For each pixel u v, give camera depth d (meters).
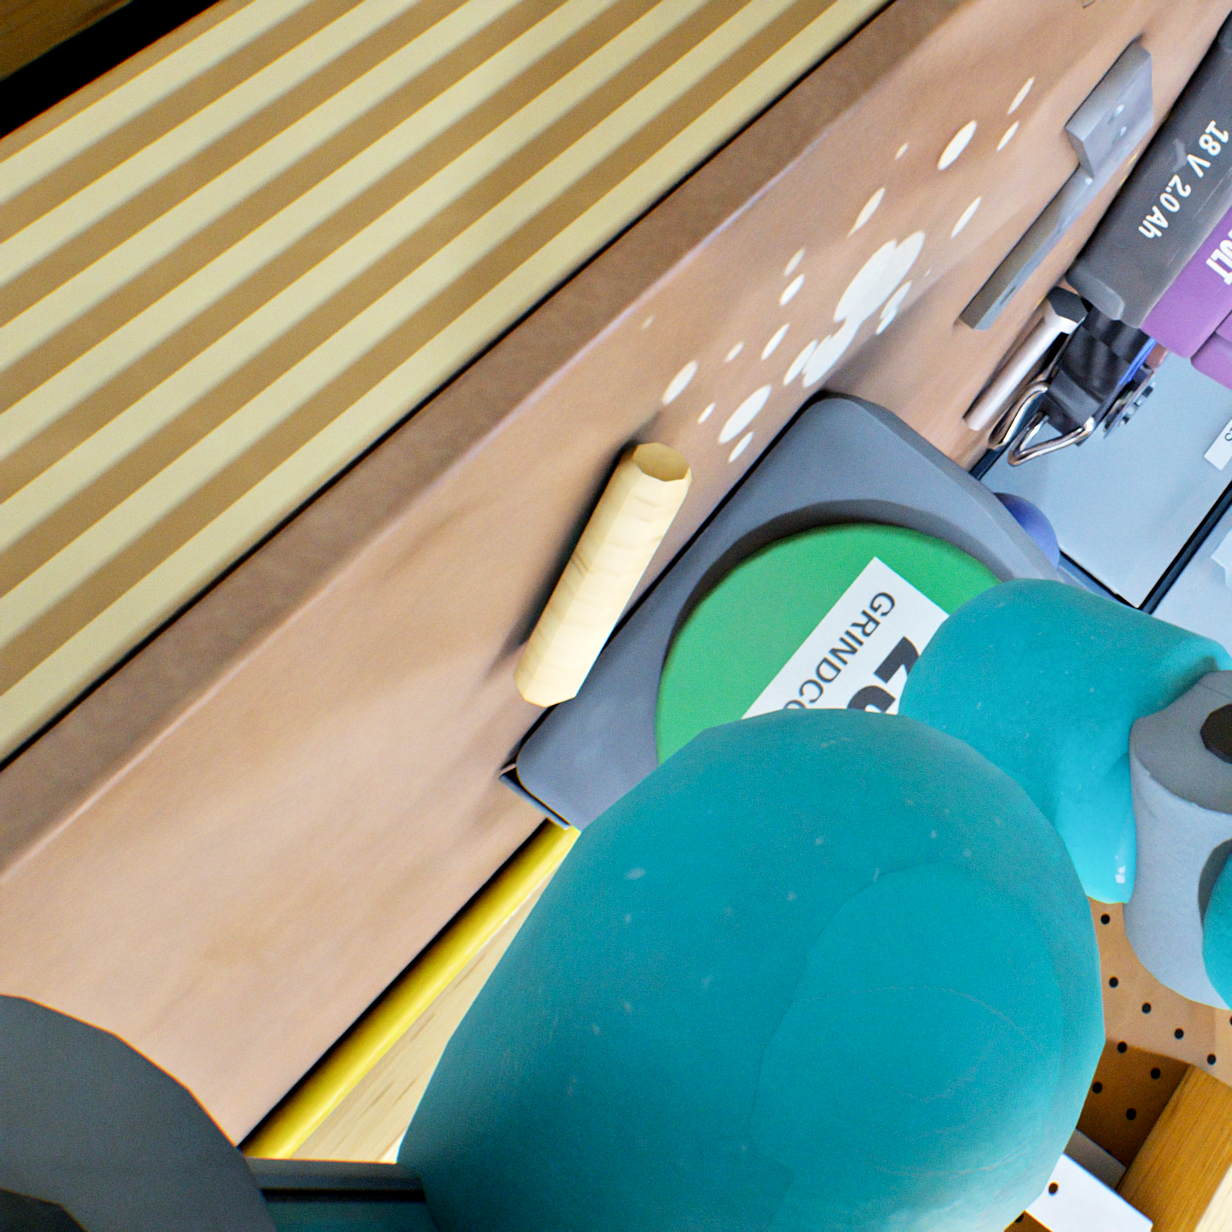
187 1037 0.138
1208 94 0.289
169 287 0.092
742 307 0.125
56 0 0.131
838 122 0.113
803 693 0.174
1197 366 0.359
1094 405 0.482
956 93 0.137
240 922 0.125
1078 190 0.243
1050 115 0.187
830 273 0.144
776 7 0.115
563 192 0.103
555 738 0.175
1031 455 0.503
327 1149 0.249
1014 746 0.099
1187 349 0.352
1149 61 0.203
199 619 0.086
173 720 0.084
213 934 0.121
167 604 0.086
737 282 0.119
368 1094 0.254
